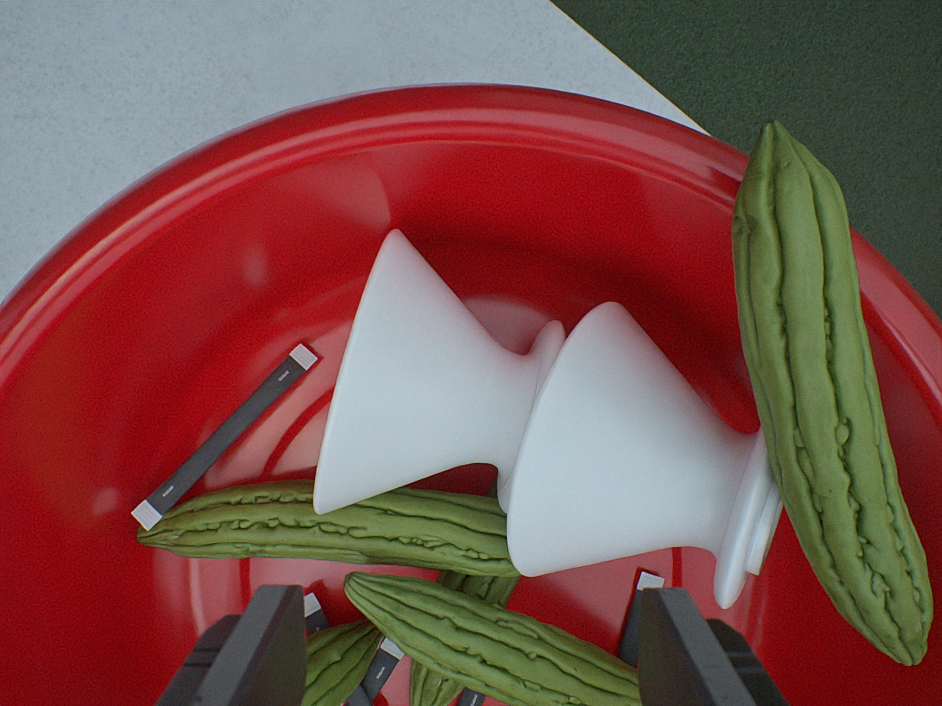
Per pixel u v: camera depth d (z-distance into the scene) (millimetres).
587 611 369
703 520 267
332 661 323
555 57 377
